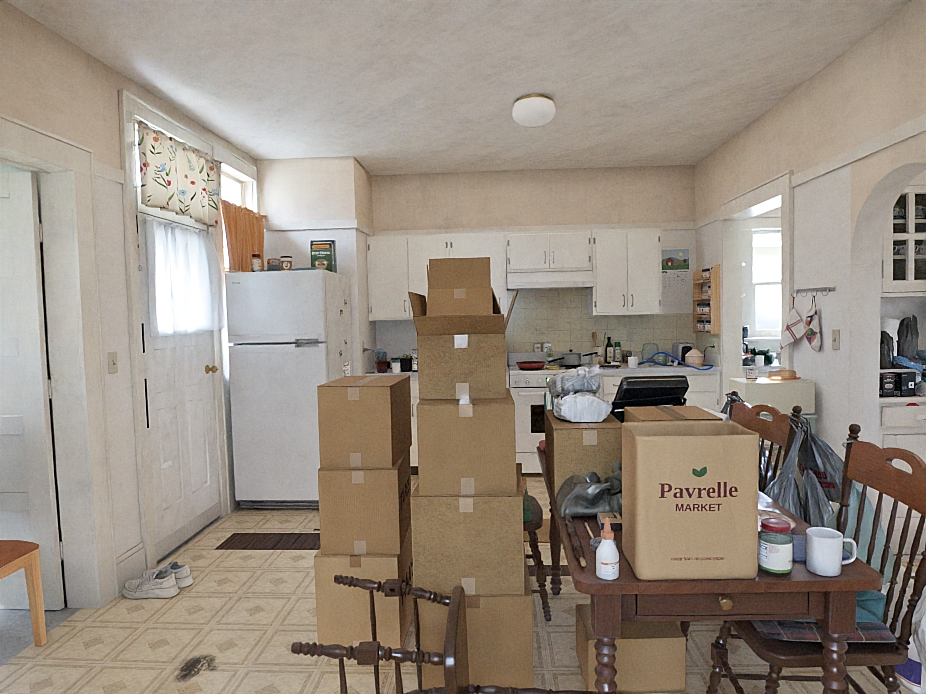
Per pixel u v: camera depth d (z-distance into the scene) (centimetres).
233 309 412.5
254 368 414.1
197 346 387.8
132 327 312.6
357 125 407.2
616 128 427.3
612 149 483.1
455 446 207.6
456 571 208.3
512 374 491.5
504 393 218.0
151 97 336.9
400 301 526.5
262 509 428.7
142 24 257.6
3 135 229.8
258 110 371.7
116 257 303.7
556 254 517.7
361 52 293.9
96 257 284.0
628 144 469.3
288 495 418.0
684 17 264.7
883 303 340.7
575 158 509.4
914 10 248.9
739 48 297.3
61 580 280.3
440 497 207.3
